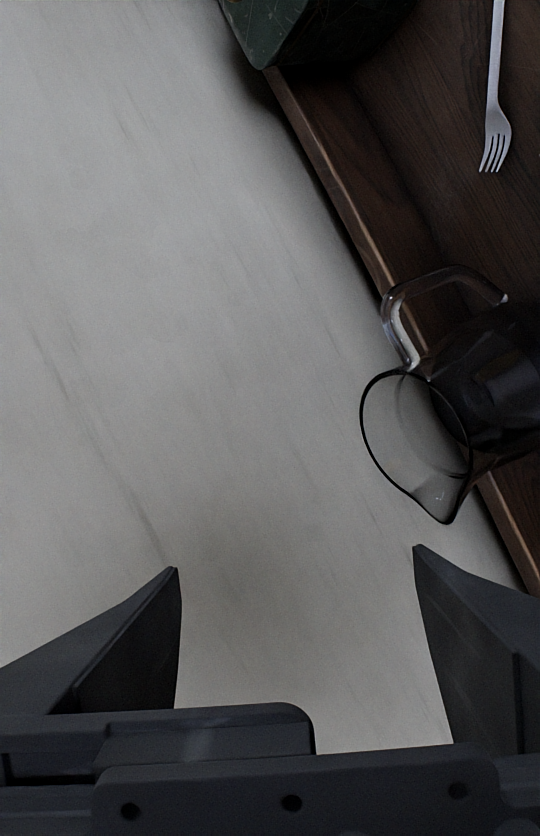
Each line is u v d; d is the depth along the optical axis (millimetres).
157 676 139
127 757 79
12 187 418
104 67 480
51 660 109
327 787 70
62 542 374
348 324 524
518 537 496
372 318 539
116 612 132
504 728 101
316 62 489
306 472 467
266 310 489
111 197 452
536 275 477
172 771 73
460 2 439
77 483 387
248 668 406
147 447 415
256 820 71
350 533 471
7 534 360
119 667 117
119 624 125
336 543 463
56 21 470
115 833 72
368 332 532
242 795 71
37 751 84
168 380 435
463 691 124
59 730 84
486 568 525
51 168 436
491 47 425
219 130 517
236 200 505
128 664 122
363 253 516
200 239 478
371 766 70
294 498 456
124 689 118
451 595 127
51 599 362
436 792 70
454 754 70
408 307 504
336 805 70
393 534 489
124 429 411
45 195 428
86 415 401
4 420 377
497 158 456
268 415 465
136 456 410
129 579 386
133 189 462
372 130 544
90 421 402
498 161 466
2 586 352
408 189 543
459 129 481
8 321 393
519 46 419
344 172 512
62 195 434
